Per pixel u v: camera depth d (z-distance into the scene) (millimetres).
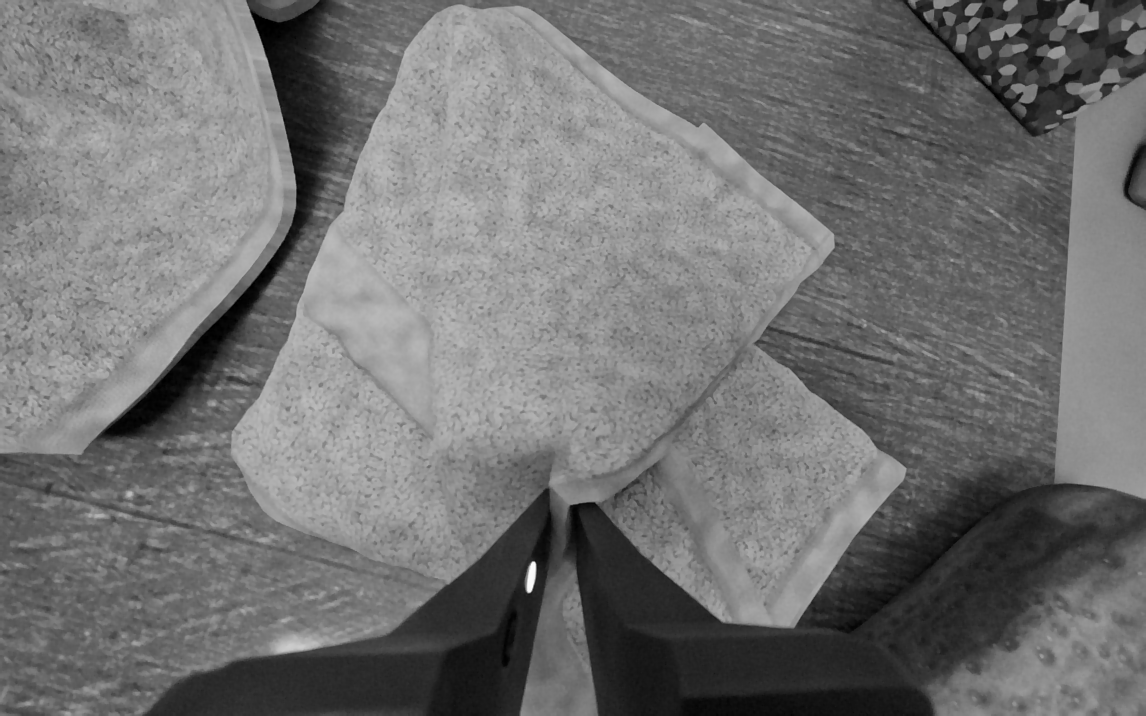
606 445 103
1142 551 108
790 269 154
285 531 137
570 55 164
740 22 181
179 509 136
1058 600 107
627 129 162
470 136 134
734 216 157
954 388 159
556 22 176
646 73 174
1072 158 179
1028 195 175
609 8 178
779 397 146
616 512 122
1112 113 189
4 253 126
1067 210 175
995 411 158
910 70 182
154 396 141
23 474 135
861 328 161
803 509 140
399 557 121
